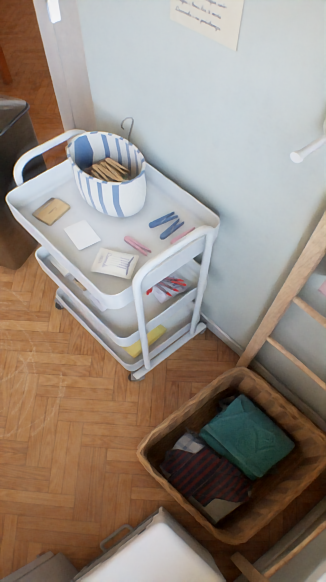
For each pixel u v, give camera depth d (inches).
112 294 37.40
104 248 39.05
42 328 63.25
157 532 34.05
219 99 29.08
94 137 39.05
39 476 53.52
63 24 48.86
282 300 38.57
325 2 18.26
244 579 45.91
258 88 25.73
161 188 42.49
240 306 50.77
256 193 33.70
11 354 61.25
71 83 58.55
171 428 55.49
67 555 49.02
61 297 61.18
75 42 49.99
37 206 41.73
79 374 60.17
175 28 26.88
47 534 50.14
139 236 40.25
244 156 31.59
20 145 53.69
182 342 59.44
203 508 48.85
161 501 52.54
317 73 21.77
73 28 47.99
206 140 33.62
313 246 29.98
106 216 41.27
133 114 38.82
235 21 22.95
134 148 37.59
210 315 60.32
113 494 52.80
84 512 51.62
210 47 26.00
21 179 39.47
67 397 58.59
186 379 60.19
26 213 41.32
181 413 48.14
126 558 32.95
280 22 20.96
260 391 52.35
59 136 38.91
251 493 49.85
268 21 21.45
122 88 36.99
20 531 50.14
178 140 36.52
